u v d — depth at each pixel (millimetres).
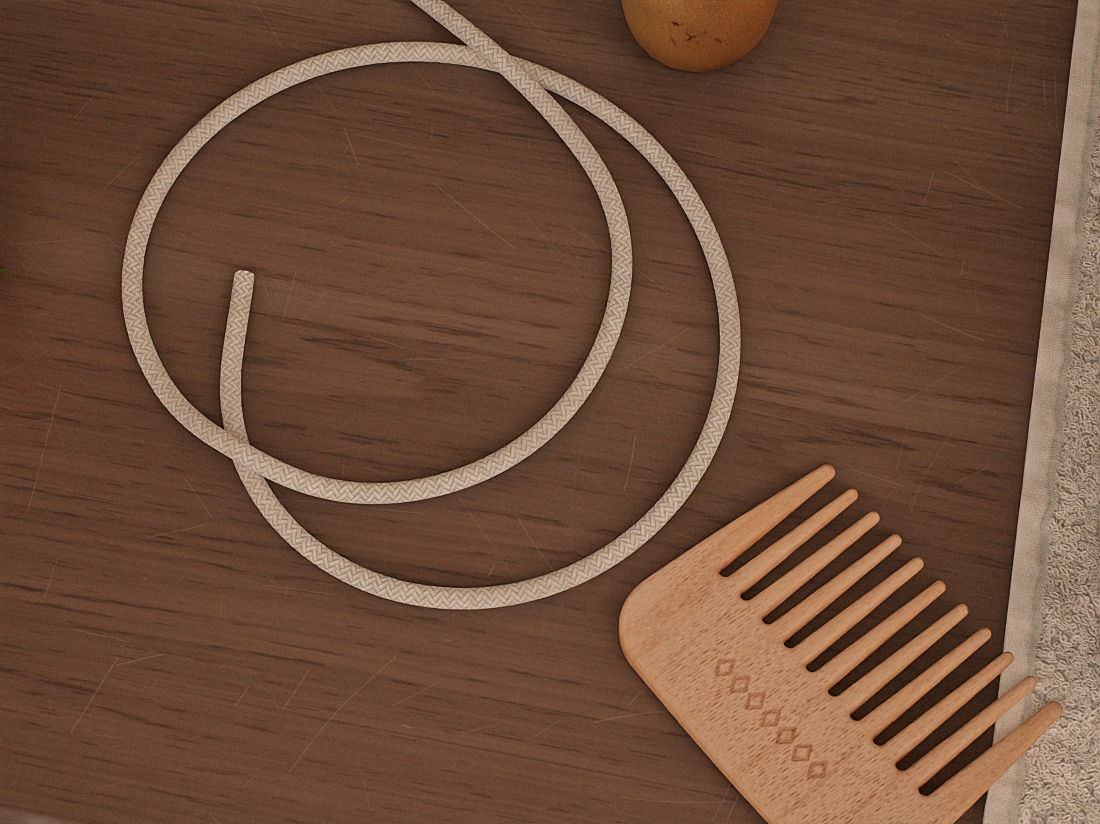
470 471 775
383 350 799
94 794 741
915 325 801
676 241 814
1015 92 836
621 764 744
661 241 814
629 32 846
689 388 793
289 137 830
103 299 806
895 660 747
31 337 801
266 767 744
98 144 829
